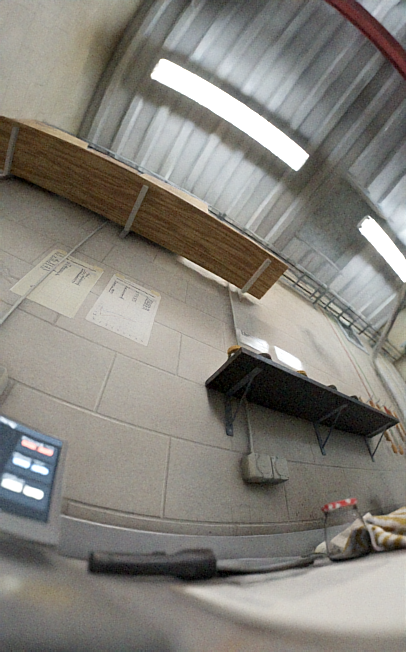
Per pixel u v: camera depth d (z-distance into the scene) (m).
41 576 0.066
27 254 0.715
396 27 0.930
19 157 0.908
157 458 0.511
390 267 2.666
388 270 2.698
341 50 1.262
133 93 1.666
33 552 0.113
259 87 1.613
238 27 1.250
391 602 0.054
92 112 1.755
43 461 0.274
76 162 0.957
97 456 0.444
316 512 0.601
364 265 2.730
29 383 0.464
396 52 1.022
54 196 1.082
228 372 0.703
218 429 0.662
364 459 0.936
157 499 0.442
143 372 0.666
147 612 0.095
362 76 1.364
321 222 2.611
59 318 0.628
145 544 0.345
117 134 1.880
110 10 0.923
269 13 1.110
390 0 0.718
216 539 0.409
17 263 0.664
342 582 0.119
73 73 1.200
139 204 1.083
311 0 0.952
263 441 0.716
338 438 0.944
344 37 1.165
